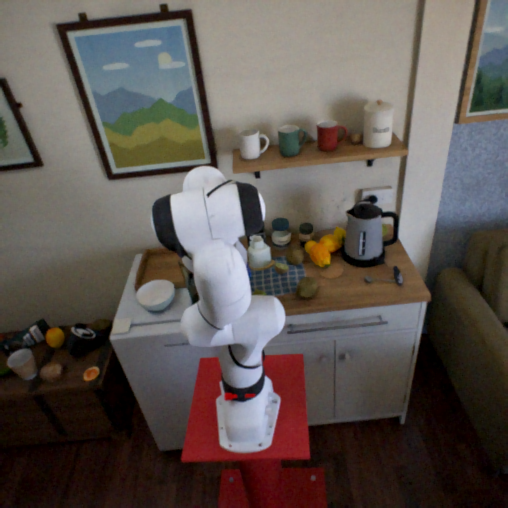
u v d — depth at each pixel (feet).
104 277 6.750
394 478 6.068
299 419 3.829
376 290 5.195
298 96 5.255
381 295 5.115
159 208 2.519
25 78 4.963
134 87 5.064
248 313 3.232
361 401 6.312
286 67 5.048
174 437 6.368
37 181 5.728
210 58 4.945
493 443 5.455
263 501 4.748
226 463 6.468
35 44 4.760
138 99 5.148
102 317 7.255
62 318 7.218
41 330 6.714
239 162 5.236
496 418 5.305
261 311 3.241
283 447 3.630
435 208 6.242
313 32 4.843
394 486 5.981
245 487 4.745
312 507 5.819
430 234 6.515
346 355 5.592
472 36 4.952
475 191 6.183
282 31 4.819
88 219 6.115
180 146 5.524
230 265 2.554
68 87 5.047
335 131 5.128
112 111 5.215
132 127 5.344
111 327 6.953
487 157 5.875
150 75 4.995
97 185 5.810
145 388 5.649
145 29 4.711
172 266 6.040
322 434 6.707
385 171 5.924
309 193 6.063
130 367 5.386
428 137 5.587
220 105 5.268
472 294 6.181
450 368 6.598
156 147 5.514
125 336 5.071
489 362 5.365
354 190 6.074
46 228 6.165
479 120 5.502
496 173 6.030
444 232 6.590
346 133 5.195
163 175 5.777
